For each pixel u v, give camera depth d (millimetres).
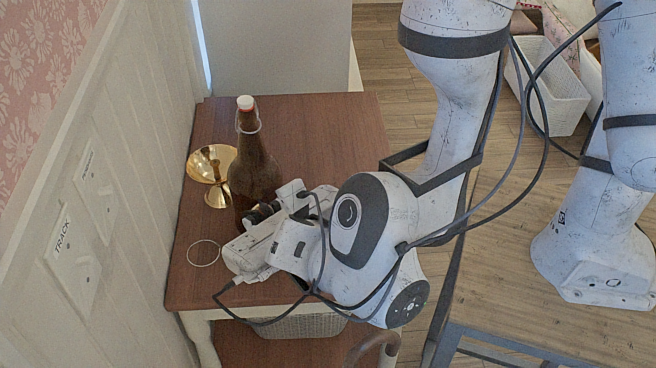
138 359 701
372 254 565
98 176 582
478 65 512
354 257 568
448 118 610
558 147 781
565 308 840
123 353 644
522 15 3090
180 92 1061
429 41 494
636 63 586
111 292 616
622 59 597
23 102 438
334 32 1253
